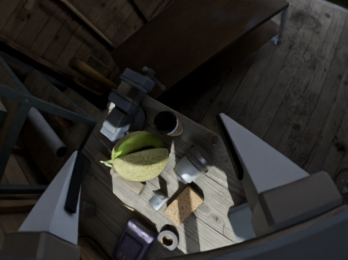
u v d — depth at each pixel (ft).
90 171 2.309
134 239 1.779
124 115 1.961
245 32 3.526
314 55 4.294
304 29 4.504
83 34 4.644
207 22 3.864
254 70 4.779
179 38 4.003
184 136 1.997
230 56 4.510
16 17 3.052
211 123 4.874
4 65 2.203
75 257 0.216
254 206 0.200
